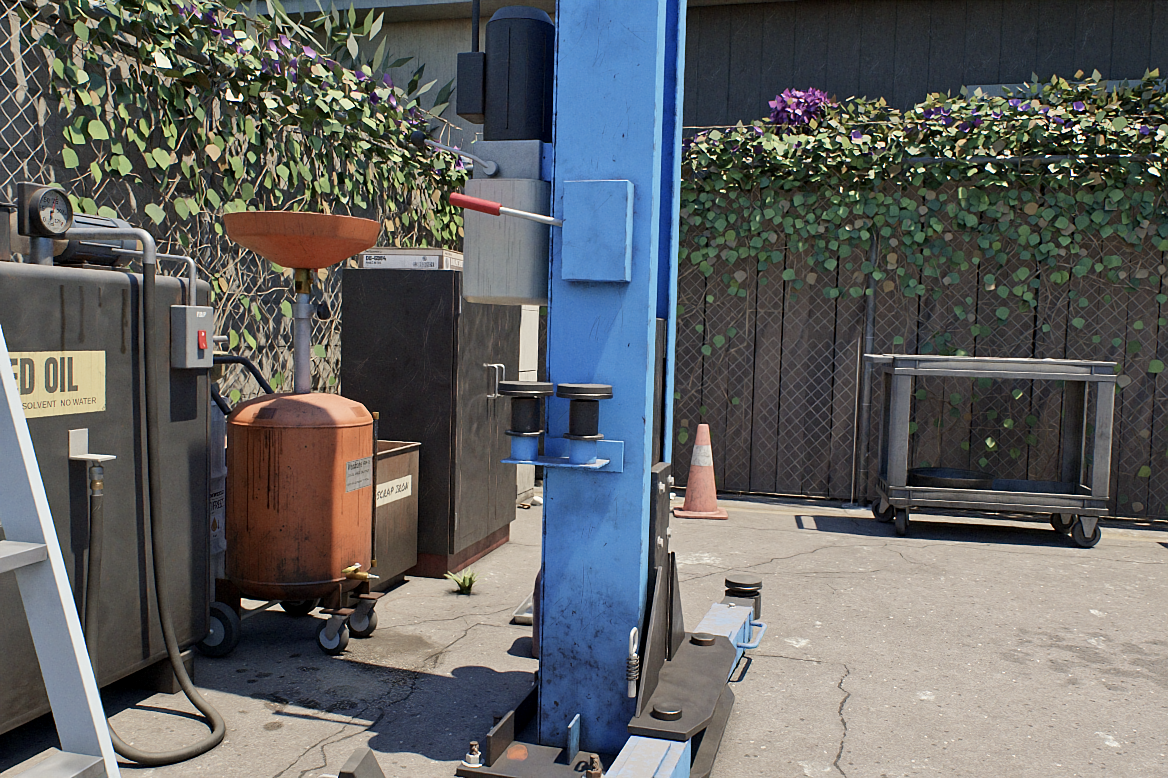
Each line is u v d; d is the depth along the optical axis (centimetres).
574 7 204.8
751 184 532.0
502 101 220.3
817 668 275.2
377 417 291.8
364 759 176.3
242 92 359.8
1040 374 443.4
